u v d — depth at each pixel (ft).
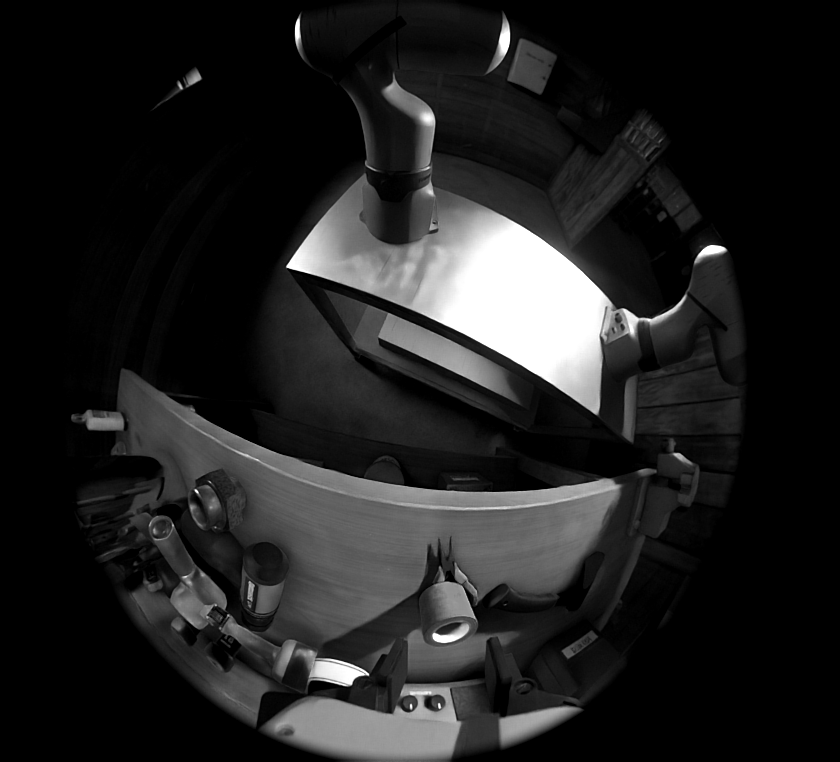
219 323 3.624
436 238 1.104
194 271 2.520
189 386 3.000
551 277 1.107
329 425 3.369
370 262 1.059
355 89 0.260
